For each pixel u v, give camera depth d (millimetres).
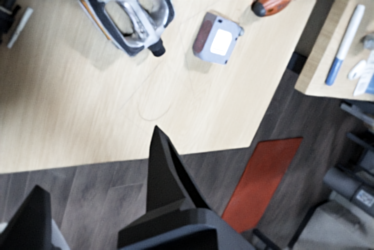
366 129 3898
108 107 389
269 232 3413
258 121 617
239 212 2681
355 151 4033
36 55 306
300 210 3726
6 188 1254
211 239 97
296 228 3982
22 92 315
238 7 444
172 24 390
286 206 3353
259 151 2386
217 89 499
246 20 466
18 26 281
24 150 345
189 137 511
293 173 3036
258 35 499
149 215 116
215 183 2230
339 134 3345
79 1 303
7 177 1235
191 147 526
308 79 587
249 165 2387
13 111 318
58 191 1426
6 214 1308
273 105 2223
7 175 1231
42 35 301
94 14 298
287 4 464
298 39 626
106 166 1537
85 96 362
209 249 96
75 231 1609
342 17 548
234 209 2594
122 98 396
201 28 416
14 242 181
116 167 1581
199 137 527
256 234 3052
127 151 443
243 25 467
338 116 3088
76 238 1637
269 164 2602
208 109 508
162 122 458
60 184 1415
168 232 99
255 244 3322
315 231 3859
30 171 1289
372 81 785
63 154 380
